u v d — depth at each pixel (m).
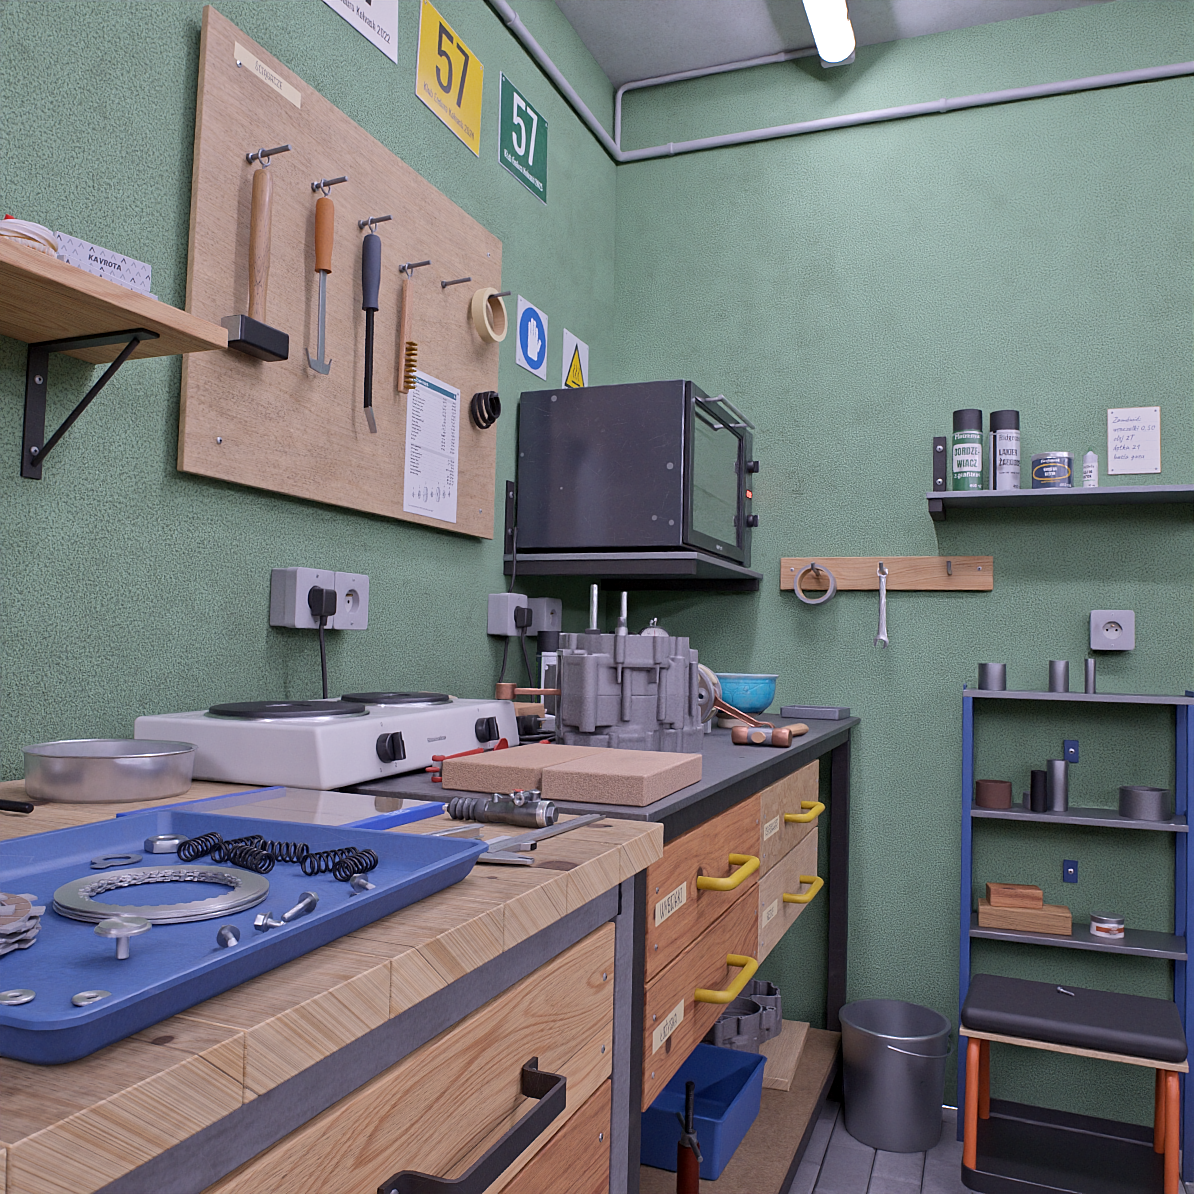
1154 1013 1.837
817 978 2.448
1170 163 2.251
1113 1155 1.919
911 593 2.416
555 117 2.390
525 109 2.231
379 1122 0.534
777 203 2.592
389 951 0.521
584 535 2.118
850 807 2.441
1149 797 2.082
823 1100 2.090
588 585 2.593
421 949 0.536
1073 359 2.308
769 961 2.494
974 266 2.401
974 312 2.395
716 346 2.633
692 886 1.184
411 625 1.817
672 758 1.169
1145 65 2.281
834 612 2.482
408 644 1.808
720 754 1.524
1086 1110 2.211
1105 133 2.306
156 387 1.263
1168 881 2.178
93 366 1.173
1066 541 2.293
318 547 1.568
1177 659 2.195
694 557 1.989
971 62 2.427
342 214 1.570
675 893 1.120
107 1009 0.367
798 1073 2.119
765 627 2.544
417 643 1.836
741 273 2.618
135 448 1.233
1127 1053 1.739
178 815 0.773
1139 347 2.257
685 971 1.159
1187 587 2.196
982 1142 1.969
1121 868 2.214
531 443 2.176
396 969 0.514
